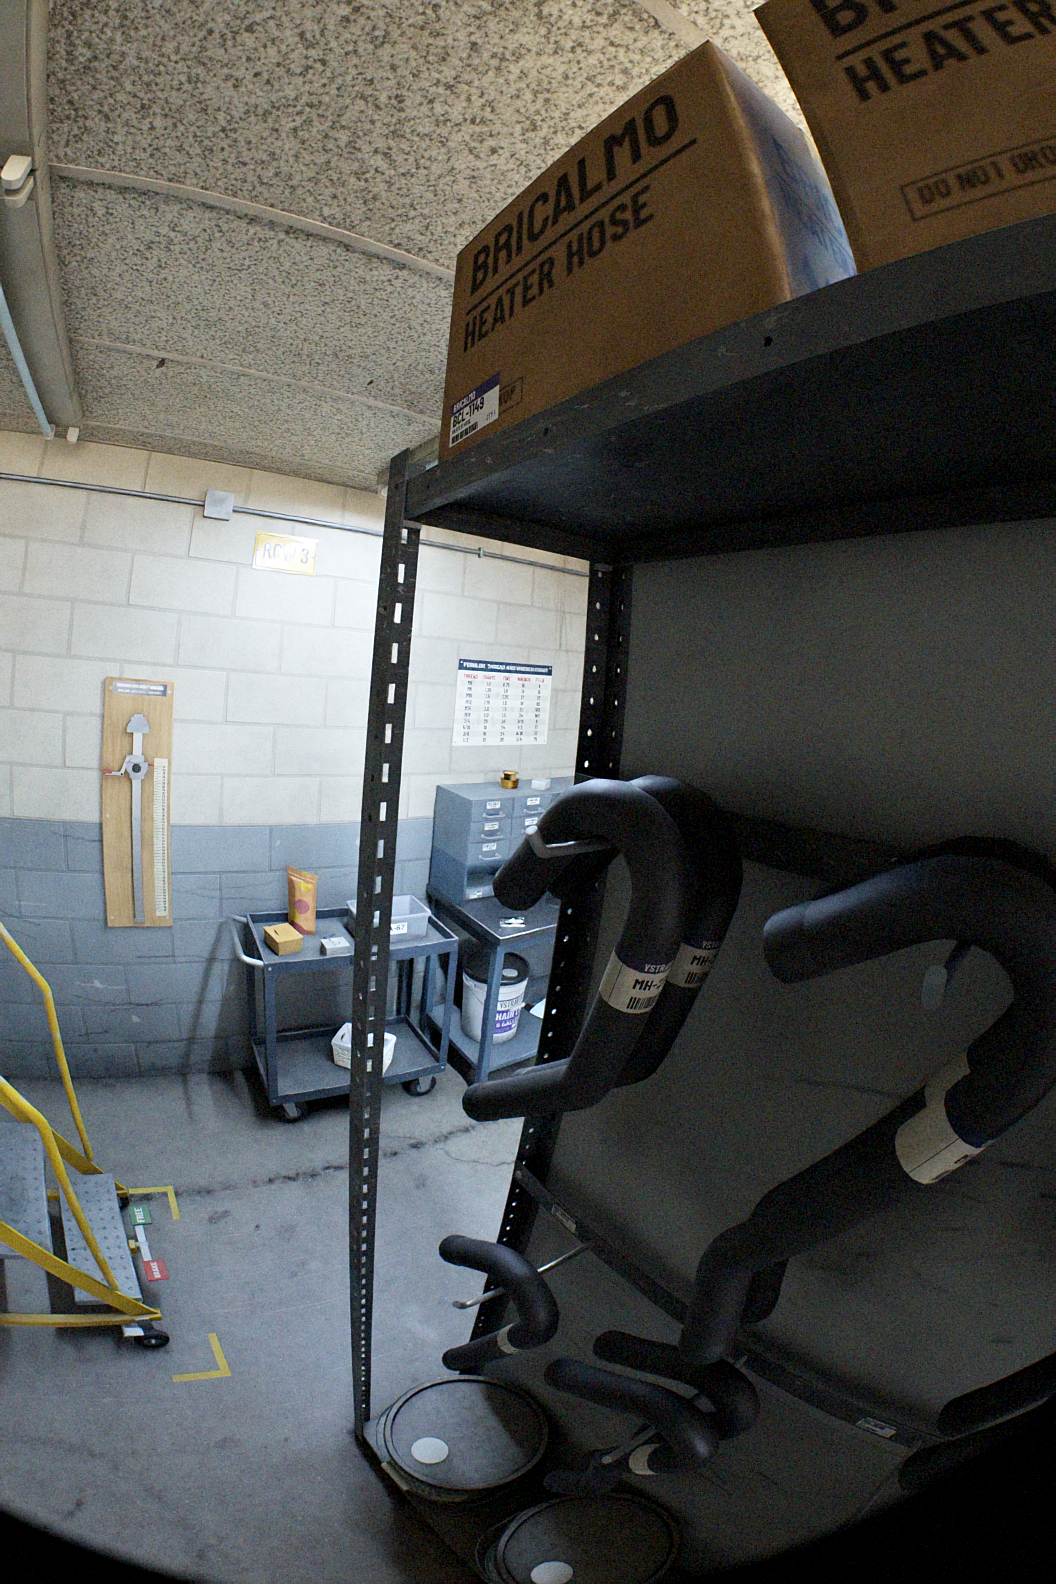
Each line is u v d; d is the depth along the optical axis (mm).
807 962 246
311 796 2225
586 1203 517
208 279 929
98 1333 522
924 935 196
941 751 329
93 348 1158
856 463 329
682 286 261
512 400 402
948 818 314
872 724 385
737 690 509
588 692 655
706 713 538
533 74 477
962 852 229
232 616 2085
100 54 389
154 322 1070
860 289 160
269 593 2158
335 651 2291
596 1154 532
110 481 1847
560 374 353
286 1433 364
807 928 254
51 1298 574
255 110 536
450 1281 992
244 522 2108
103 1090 1602
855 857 348
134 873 1825
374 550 2384
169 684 1940
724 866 382
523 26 406
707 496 455
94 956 1738
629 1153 491
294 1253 1045
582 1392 216
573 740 2930
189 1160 1367
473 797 2296
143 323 1069
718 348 223
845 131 162
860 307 161
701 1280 211
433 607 2522
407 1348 718
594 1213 500
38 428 1643
